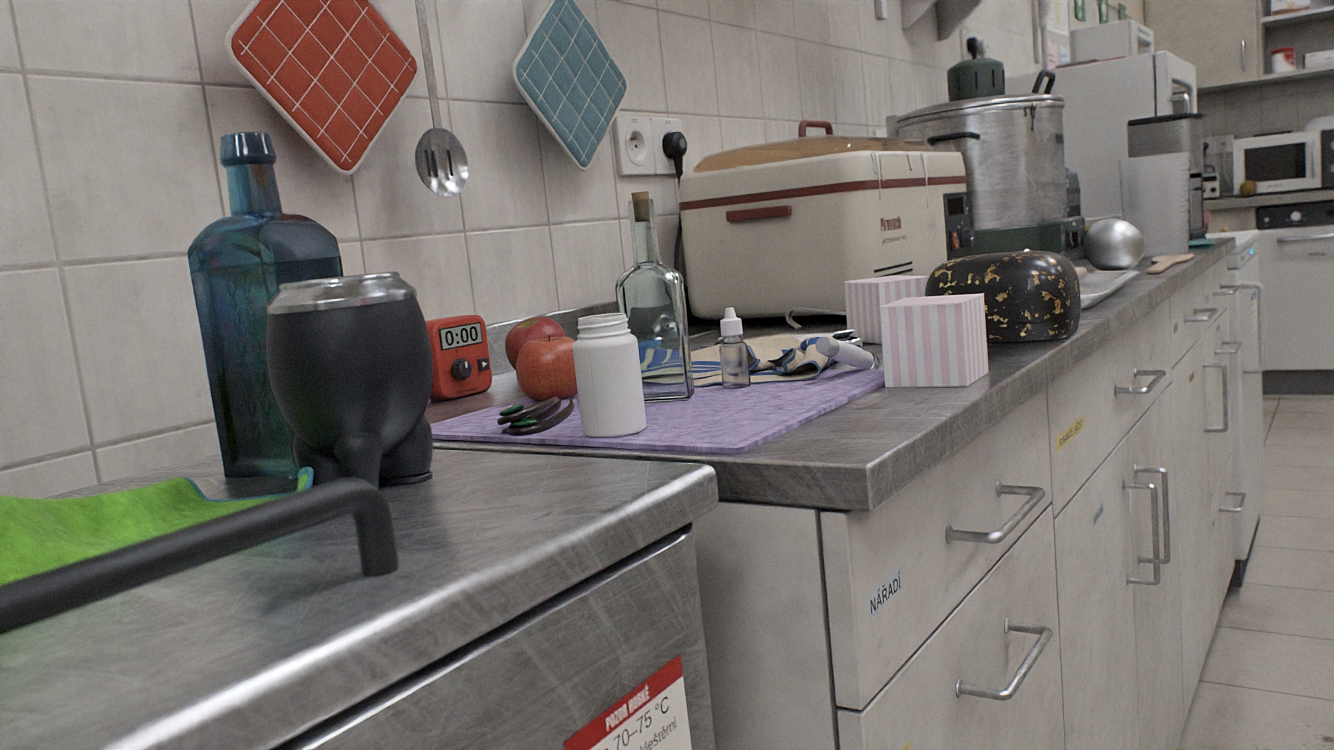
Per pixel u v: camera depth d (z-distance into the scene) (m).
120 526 0.531
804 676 0.645
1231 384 2.379
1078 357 1.027
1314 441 3.772
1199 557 1.899
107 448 0.839
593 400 0.725
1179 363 1.710
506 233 1.230
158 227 0.876
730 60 1.669
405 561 0.460
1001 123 1.733
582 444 0.731
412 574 0.440
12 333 0.781
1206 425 1.995
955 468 0.774
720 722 0.690
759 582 0.652
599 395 0.722
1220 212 4.551
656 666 0.537
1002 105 1.724
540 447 0.745
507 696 0.444
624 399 0.724
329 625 0.389
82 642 0.398
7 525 0.461
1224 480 2.242
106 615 0.428
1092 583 1.157
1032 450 0.953
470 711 0.426
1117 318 1.190
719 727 0.691
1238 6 4.583
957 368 0.808
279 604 0.419
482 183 1.198
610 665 0.505
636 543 0.524
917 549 0.707
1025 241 1.760
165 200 0.881
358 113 0.993
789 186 1.359
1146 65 2.389
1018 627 0.870
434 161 1.083
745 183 1.397
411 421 0.599
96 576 0.342
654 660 0.536
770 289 1.402
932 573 0.731
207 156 0.913
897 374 0.835
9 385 0.779
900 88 2.280
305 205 0.997
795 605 0.640
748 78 1.717
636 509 0.525
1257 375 2.705
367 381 0.568
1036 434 0.965
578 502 0.532
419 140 1.059
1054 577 1.017
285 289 0.578
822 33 1.953
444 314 1.147
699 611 0.580
